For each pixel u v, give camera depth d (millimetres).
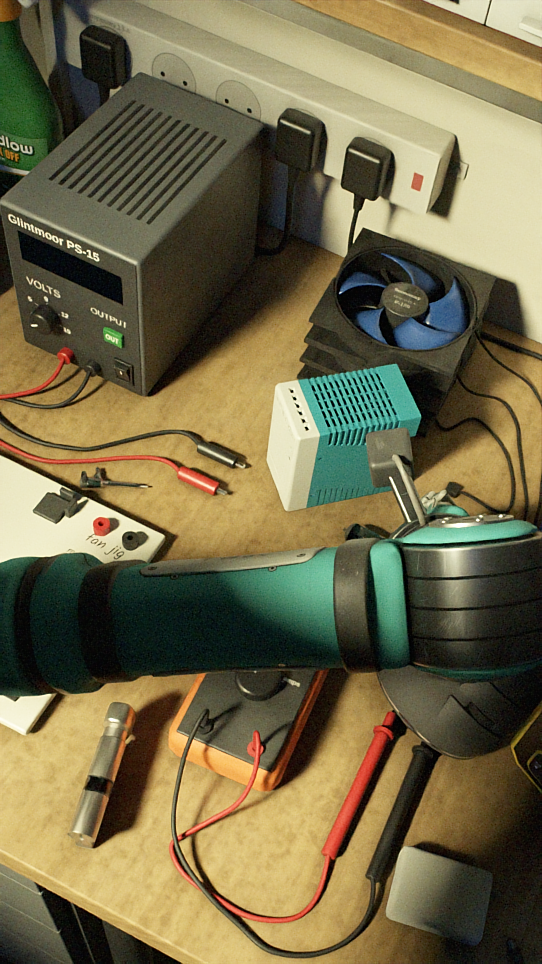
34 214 694
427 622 435
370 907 612
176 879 612
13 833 614
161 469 771
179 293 769
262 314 872
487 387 861
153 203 715
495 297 885
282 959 596
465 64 538
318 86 790
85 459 762
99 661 460
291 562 449
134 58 819
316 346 795
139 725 661
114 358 772
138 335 740
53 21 827
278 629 443
